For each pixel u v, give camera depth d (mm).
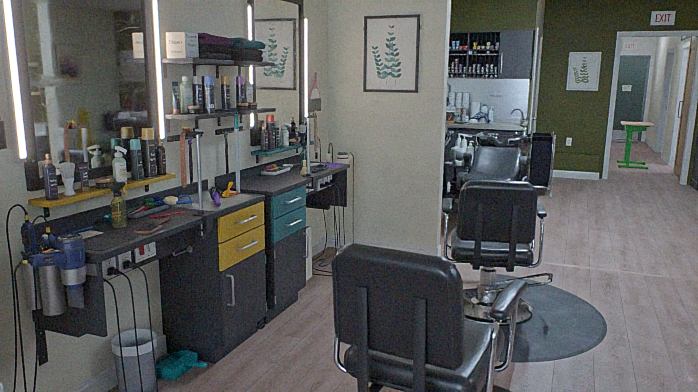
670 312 3803
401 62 4626
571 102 8853
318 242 4991
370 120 4825
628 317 3715
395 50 4625
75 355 2591
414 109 4669
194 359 3022
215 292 2958
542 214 3508
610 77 8590
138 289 2938
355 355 2070
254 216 3104
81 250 2113
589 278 4434
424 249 4851
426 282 1730
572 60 8728
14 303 2170
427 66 4565
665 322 3645
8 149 2198
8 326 2264
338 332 1964
